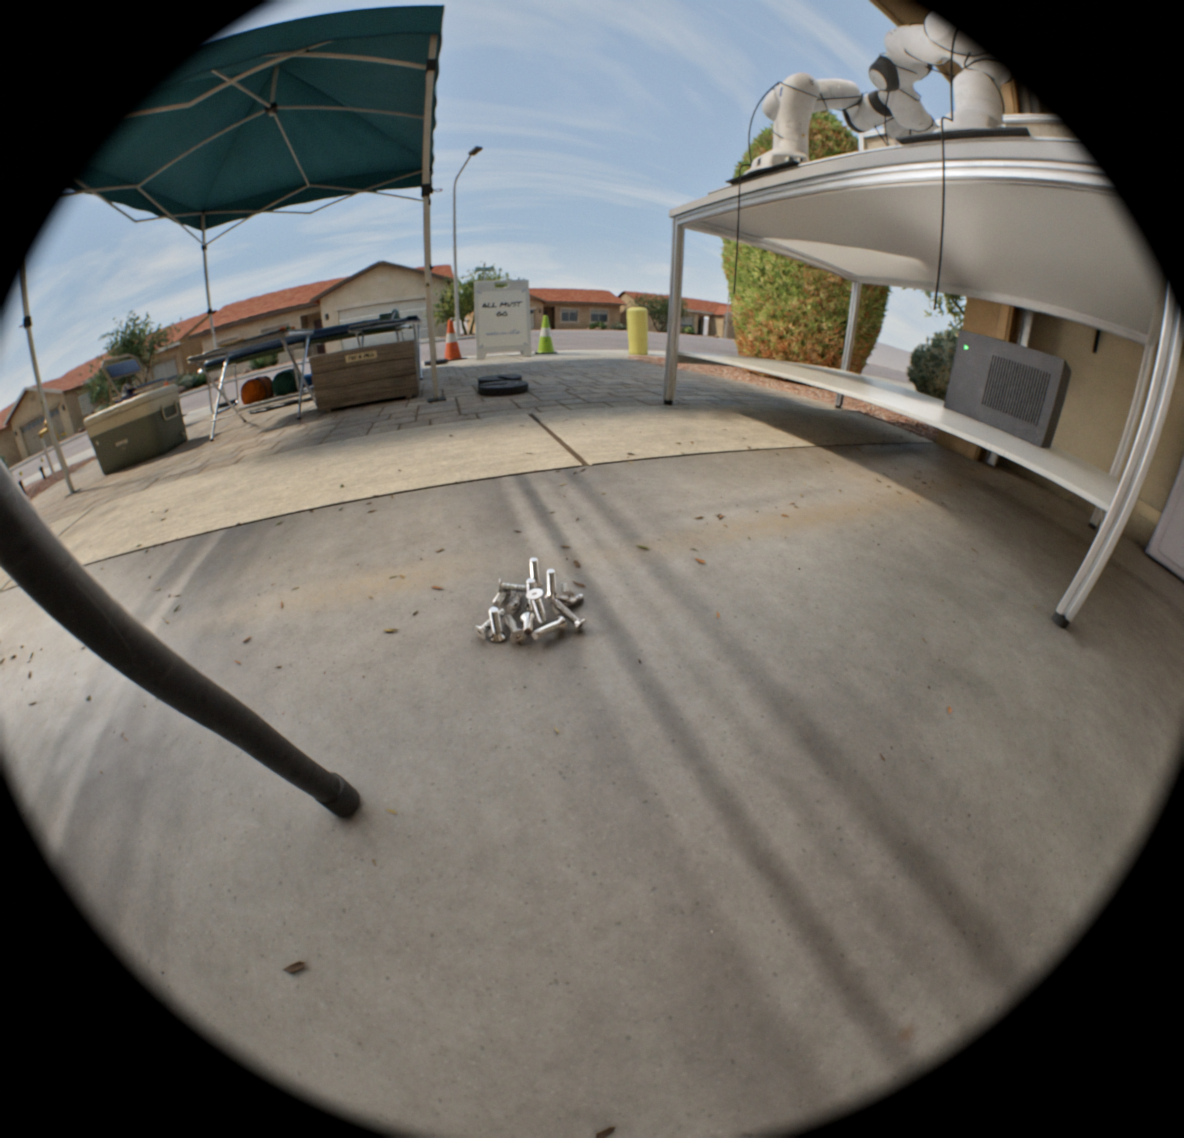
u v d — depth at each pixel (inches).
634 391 73.53
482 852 9.00
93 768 6.68
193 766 8.96
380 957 5.76
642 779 11.33
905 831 8.33
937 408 35.09
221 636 15.08
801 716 13.08
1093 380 29.94
